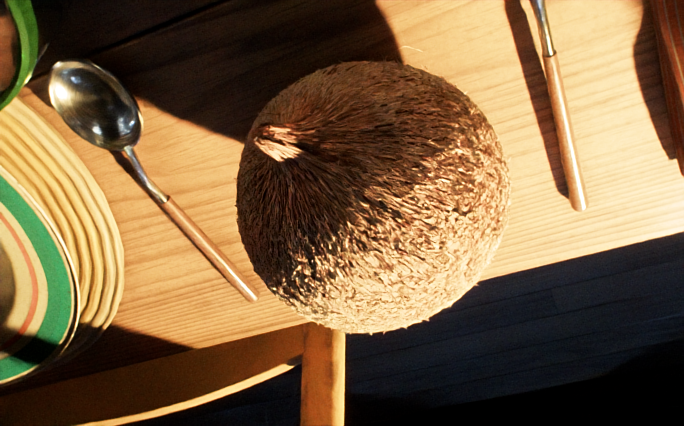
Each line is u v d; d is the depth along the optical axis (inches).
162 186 15.49
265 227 10.77
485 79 13.33
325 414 19.20
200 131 14.49
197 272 17.16
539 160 14.44
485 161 10.73
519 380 65.55
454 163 10.31
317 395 19.58
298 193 10.25
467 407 68.73
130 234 16.48
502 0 12.33
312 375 20.08
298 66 13.40
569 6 12.32
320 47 13.12
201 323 18.37
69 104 14.01
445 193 10.19
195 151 14.82
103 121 14.33
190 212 15.93
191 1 12.69
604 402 66.91
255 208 10.88
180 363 23.72
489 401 67.89
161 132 14.57
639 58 12.87
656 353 61.97
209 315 18.15
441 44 12.93
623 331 60.40
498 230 11.24
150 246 16.69
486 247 11.11
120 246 16.55
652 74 13.06
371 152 10.04
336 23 12.79
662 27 12.25
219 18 12.87
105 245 16.43
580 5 12.30
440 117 10.46
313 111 10.49
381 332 62.39
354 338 63.13
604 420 68.74
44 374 20.22
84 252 16.64
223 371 22.39
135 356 19.43
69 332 17.36
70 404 24.22
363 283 10.50
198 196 15.61
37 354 18.03
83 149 14.97
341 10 12.63
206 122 14.34
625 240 15.68
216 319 18.23
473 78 13.34
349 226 10.09
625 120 13.72
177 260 16.93
